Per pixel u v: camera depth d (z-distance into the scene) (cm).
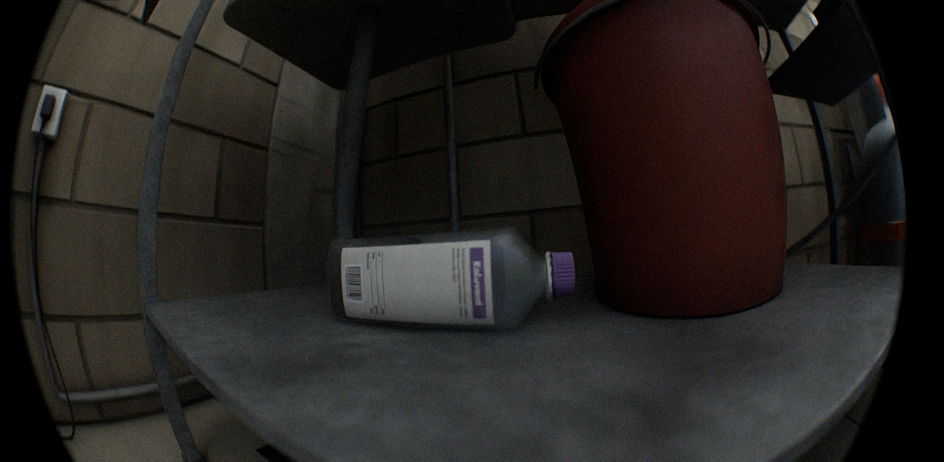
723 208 13.2
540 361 14.2
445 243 21.3
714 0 11.3
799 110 38.7
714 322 12.9
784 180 11.7
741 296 12.4
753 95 11.3
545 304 28.8
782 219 11.5
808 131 37.1
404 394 11.4
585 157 23.7
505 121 75.6
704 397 6.5
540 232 70.3
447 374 13.6
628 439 6.2
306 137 80.2
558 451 6.6
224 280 50.3
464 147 79.6
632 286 19.4
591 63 19.8
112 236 22.9
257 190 62.3
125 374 19.3
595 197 23.2
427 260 21.3
